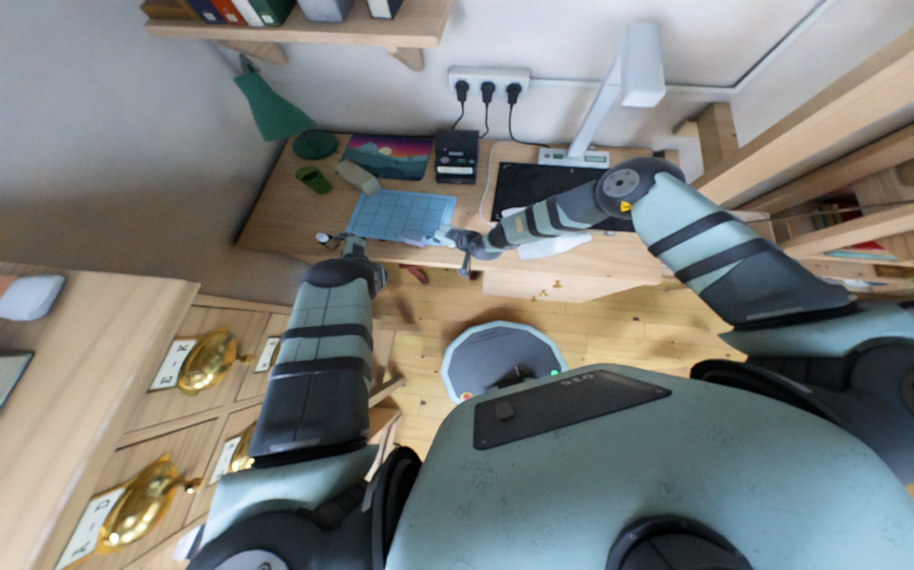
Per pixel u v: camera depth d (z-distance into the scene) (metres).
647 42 0.514
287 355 0.254
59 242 0.519
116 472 0.268
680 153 0.953
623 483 0.149
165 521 0.322
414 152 0.957
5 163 0.450
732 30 0.581
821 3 0.520
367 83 0.799
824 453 0.147
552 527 0.140
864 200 0.912
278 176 0.939
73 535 0.243
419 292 1.557
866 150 0.834
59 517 0.222
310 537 0.166
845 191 1.070
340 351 0.260
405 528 0.152
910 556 0.129
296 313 0.288
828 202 1.151
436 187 0.907
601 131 0.891
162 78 0.633
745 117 0.786
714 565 0.110
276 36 0.534
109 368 0.258
